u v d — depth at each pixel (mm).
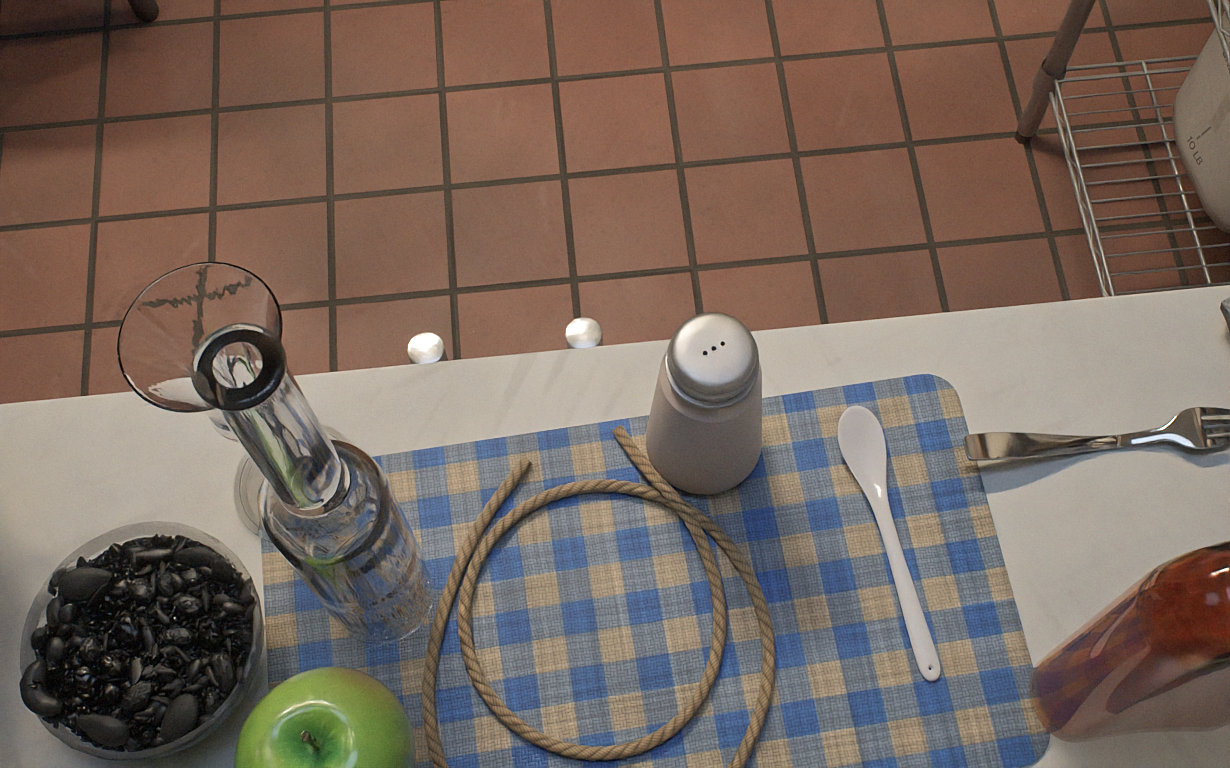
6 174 1811
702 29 1889
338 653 645
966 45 1873
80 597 608
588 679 639
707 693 631
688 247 1755
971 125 1822
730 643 644
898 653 642
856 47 1874
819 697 634
